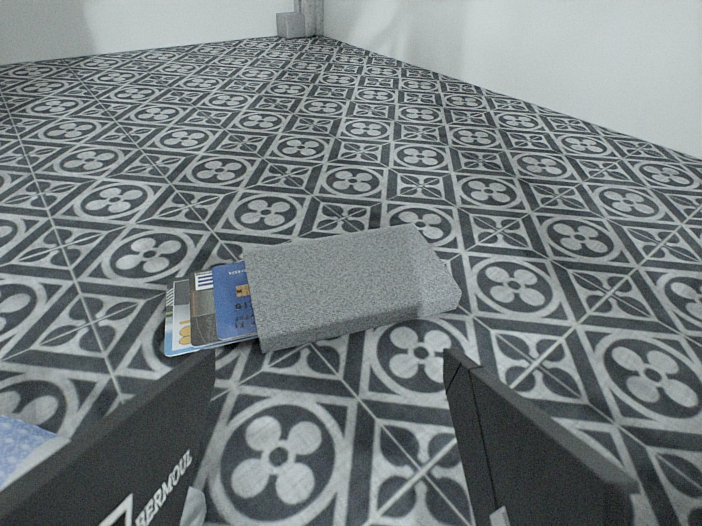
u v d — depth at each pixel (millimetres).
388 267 210
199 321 188
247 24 668
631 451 155
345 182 310
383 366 181
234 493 138
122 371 173
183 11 600
